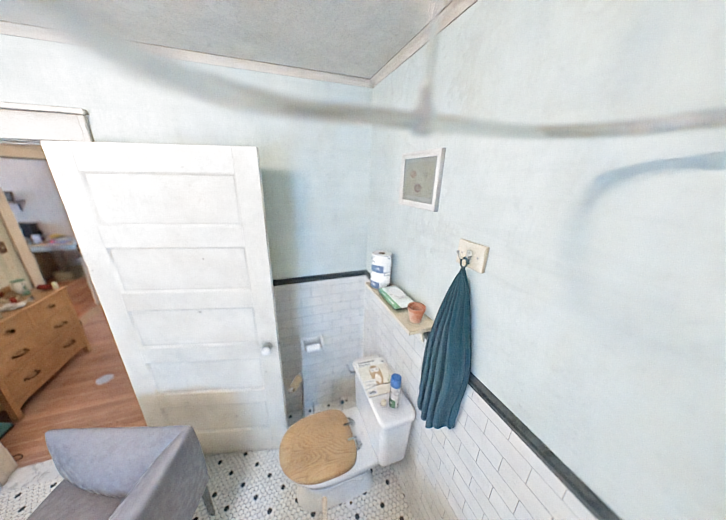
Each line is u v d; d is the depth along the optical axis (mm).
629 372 473
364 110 285
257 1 789
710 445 388
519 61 618
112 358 2570
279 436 1695
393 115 297
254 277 1286
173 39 1023
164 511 983
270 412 1613
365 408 1443
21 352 1969
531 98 599
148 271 1237
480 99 739
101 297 1249
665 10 392
